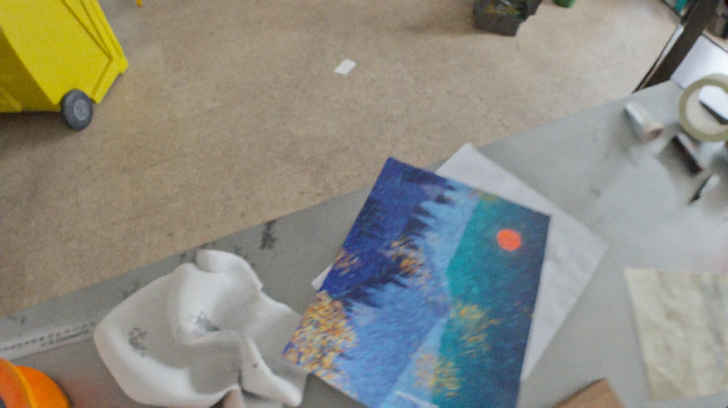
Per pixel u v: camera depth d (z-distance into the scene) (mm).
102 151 1609
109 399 302
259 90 1852
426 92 1882
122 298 355
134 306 345
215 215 1443
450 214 421
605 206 436
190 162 1585
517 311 361
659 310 363
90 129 1684
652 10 2617
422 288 372
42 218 1404
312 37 2120
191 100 1801
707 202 447
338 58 2015
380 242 398
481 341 344
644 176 466
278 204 1481
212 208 1460
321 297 357
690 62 1049
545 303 366
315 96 1838
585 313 362
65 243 1348
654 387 319
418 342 343
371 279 375
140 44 2070
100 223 1404
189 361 314
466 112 1811
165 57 1997
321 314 344
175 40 2090
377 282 374
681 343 342
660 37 2378
